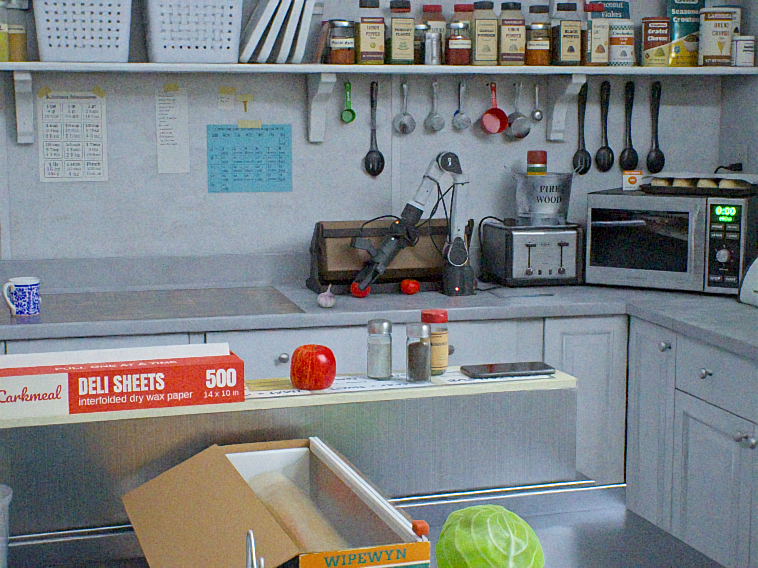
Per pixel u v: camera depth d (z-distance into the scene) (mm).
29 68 3741
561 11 4346
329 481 1942
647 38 4334
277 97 4184
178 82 4102
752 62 4306
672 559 1943
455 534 1736
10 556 1891
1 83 3969
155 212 4136
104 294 4011
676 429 3644
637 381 3886
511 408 2148
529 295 3981
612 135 4485
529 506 2138
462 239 3961
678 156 4556
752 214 3956
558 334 3867
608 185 4505
